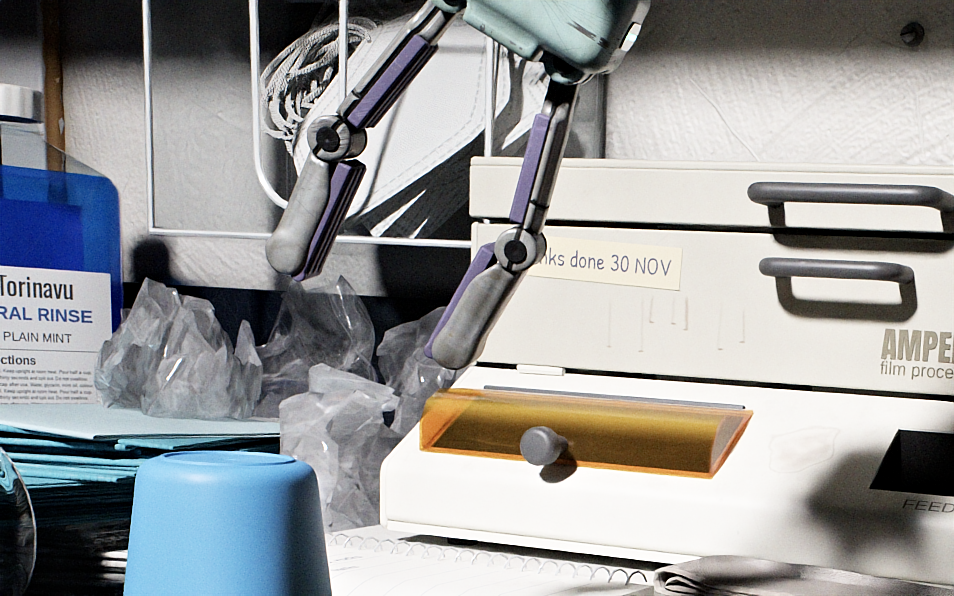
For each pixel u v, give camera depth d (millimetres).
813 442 616
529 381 686
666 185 654
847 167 624
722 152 794
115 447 634
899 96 756
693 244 651
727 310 650
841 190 593
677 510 601
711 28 785
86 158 943
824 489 589
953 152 751
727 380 670
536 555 643
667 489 604
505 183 681
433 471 640
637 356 669
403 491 646
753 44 778
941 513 566
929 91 750
